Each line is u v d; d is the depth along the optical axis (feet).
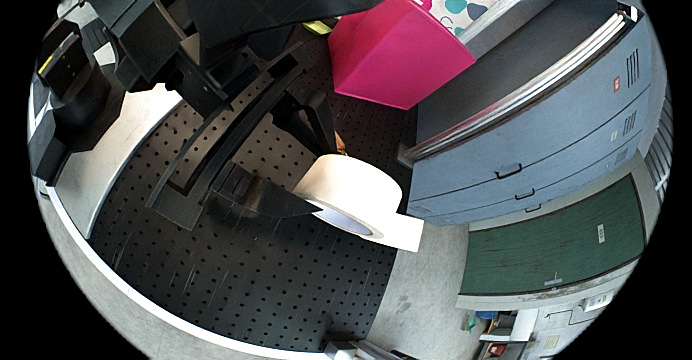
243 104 0.971
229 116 0.888
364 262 0.844
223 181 0.231
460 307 2.944
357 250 0.871
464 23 1.776
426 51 1.112
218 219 0.610
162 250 0.357
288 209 0.315
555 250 1.922
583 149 1.052
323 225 0.867
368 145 1.338
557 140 1.217
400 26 0.912
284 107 0.427
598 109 0.675
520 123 1.329
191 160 0.664
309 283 0.640
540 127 1.240
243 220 0.675
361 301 0.676
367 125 1.442
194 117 0.761
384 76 1.321
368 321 0.593
